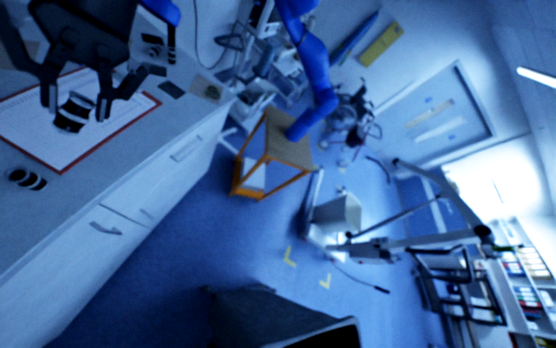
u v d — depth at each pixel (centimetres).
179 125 44.5
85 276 46.5
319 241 145.3
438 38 202.3
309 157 89.9
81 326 64.8
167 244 99.3
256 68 97.7
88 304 69.3
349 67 282.3
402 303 215.0
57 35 12.2
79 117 17.1
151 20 60.5
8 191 21.7
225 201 133.5
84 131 30.9
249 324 50.3
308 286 142.8
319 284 150.3
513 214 323.5
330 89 62.4
